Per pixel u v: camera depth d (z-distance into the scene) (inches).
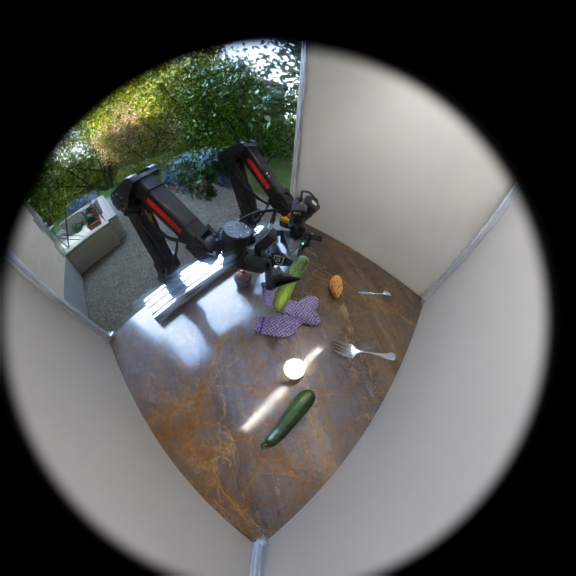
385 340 22.42
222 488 13.23
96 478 5.41
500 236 9.24
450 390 8.82
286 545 8.25
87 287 72.36
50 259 44.71
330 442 16.09
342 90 12.28
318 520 9.18
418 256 23.08
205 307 24.25
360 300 25.77
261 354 21.12
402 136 12.94
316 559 5.45
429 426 8.52
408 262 25.17
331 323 23.55
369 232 27.34
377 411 17.51
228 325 22.93
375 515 6.12
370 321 23.92
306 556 6.11
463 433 5.54
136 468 9.17
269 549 8.71
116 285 72.61
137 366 19.29
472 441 4.67
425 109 8.45
